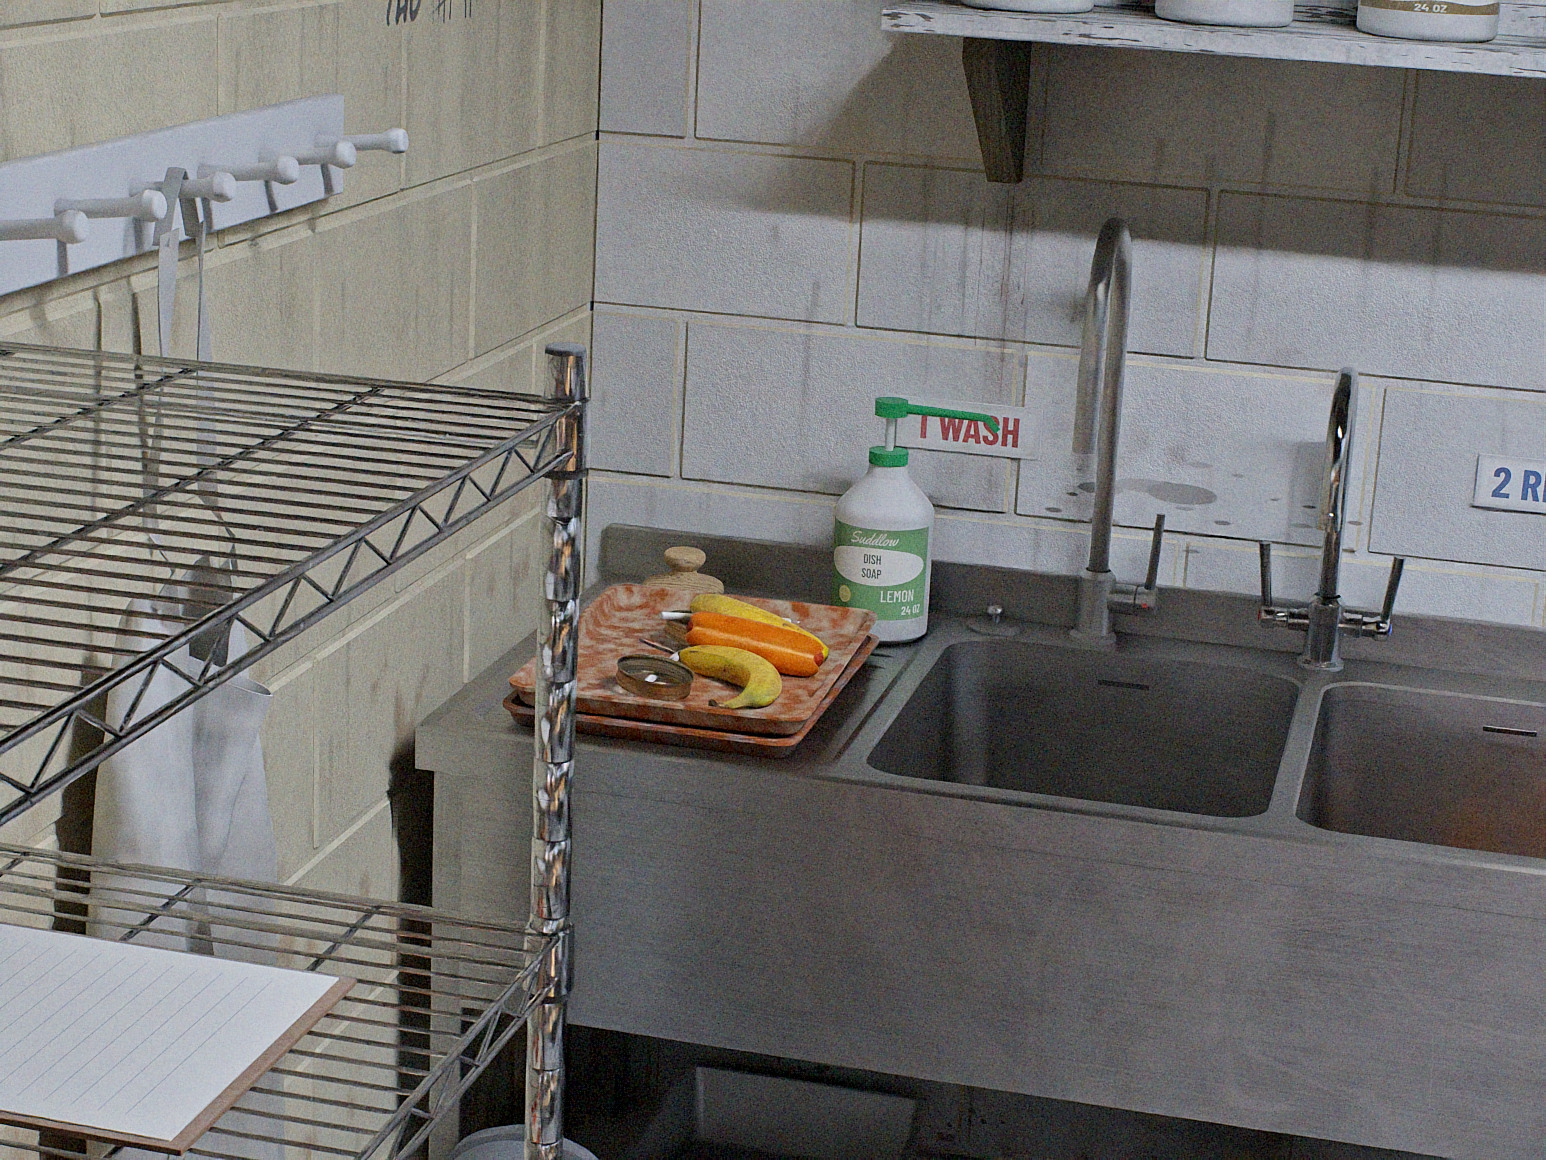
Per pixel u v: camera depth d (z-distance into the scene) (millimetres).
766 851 2755
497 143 2954
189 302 2284
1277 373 3152
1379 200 3076
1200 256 3137
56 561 2111
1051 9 2912
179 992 1568
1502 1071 2622
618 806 2783
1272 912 2639
